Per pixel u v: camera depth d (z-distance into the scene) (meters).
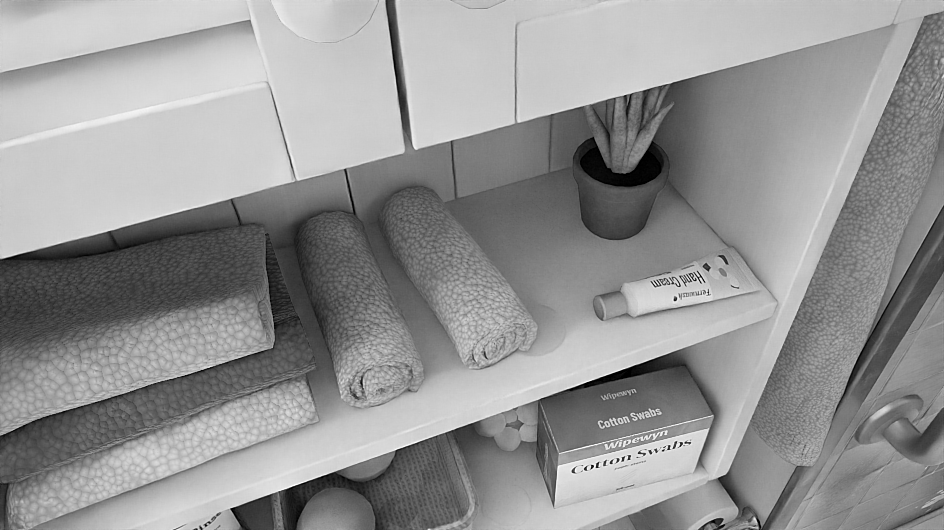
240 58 0.221
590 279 0.501
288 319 0.394
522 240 0.530
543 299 0.490
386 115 0.248
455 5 0.230
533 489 0.646
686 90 0.511
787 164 0.433
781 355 0.682
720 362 0.574
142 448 0.386
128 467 0.382
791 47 0.295
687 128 0.524
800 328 0.648
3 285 0.417
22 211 0.224
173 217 0.486
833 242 0.577
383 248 0.531
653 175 0.497
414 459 0.666
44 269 0.433
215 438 0.393
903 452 0.783
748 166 0.469
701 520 0.933
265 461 0.415
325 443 0.421
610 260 0.512
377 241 0.536
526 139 0.552
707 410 0.585
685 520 0.942
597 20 0.253
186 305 0.353
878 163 0.522
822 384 0.669
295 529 0.610
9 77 0.205
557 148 0.569
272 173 0.247
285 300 0.435
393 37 0.240
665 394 0.598
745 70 0.445
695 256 0.511
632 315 0.468
